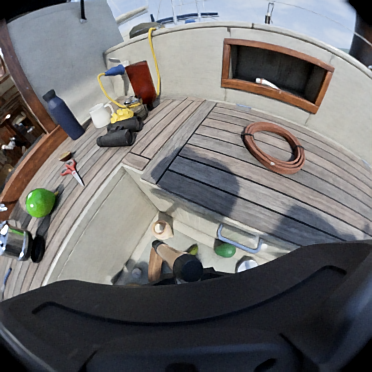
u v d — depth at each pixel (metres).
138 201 0.503
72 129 0.451
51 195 0.280
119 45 0.438
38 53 0.201
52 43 0.226
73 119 0.437
